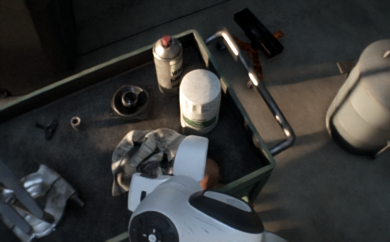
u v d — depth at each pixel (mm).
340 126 1663
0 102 1848
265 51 1729
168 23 2073
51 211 815
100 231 817
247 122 873
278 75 1940
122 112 890
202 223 467
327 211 1641
